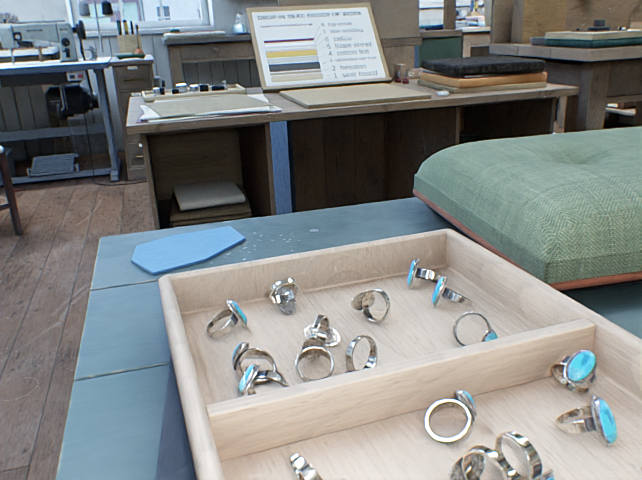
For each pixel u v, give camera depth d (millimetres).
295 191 2357
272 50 2012
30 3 4493
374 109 1628
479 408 285
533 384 301
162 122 1497
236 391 307
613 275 406
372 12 2208
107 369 358
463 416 280
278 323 373
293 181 2339
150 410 318
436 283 418
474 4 5210
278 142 2452
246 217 1766
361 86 1941
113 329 405
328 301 399
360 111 1619
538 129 1922
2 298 2368
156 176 2119
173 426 295
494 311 376
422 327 361
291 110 1592
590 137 565
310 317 379
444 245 440
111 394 334
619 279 406
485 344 292
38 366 1879
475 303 387
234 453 259
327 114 1597
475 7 5207
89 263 2677
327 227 581
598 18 2418
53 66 3690
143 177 4070
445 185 549
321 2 2147
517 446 259
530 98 1746
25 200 3711
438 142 1899
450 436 267
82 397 332
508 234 440
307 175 2347
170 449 280
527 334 299
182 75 4535
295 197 2363
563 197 416
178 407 310
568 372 277
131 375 351
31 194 3839
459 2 5358
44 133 4212
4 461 1471
